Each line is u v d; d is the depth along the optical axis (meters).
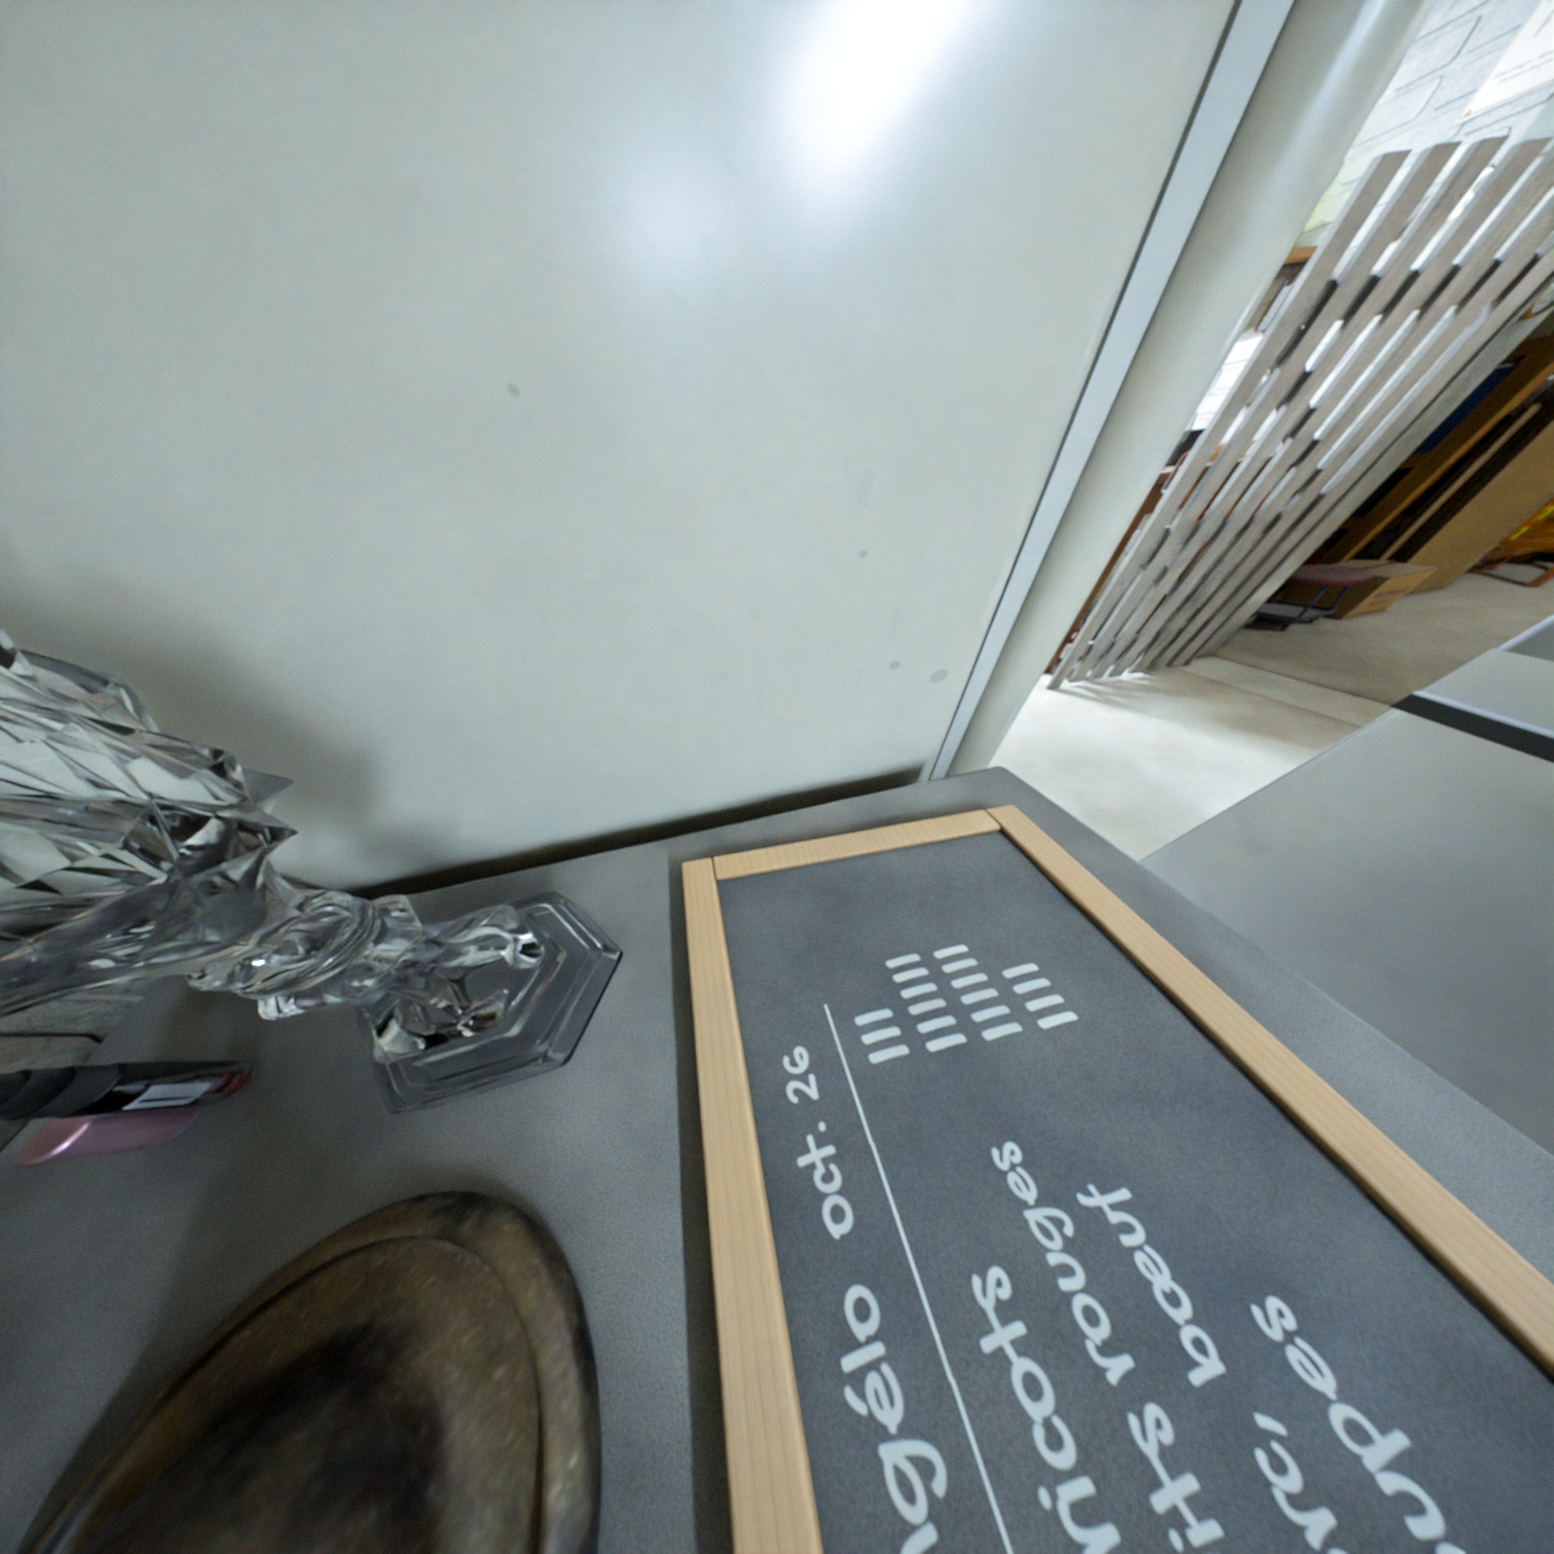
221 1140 0.148
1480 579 2.168
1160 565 1.304
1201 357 0.142
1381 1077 0.127
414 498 0.125
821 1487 0.083
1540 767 0.313
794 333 0.114
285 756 0.187
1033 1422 0.086
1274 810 0.486
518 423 0.117
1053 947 0.164
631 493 0.136
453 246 0.091
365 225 0.087
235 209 0.082
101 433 0.101
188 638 0.141
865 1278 0.103
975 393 0.135
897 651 0.220
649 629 0.177
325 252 0.088
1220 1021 0.136
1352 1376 0.086
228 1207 0.132
